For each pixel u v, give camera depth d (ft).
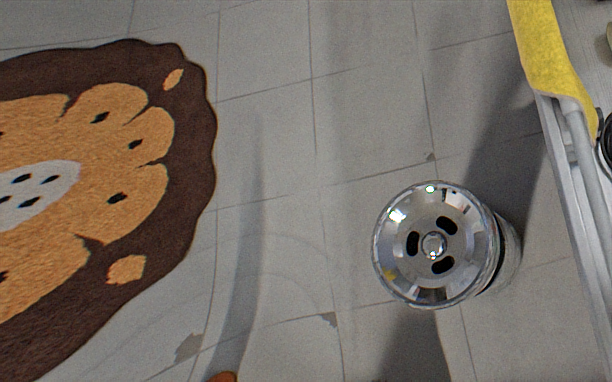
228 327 4.636
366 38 6.021
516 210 5.173
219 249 4.937
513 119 5.588
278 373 4.470
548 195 5.237
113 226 5.023
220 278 4.818
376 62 5.890
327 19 6.134
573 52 2.902
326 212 5.148
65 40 6.015
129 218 5.043
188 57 5.908
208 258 4.899
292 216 5.117
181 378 4.518
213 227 5.032
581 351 4.600
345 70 5.849
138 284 4.799
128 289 4.788
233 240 4.979
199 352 4.579
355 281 4.853
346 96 5.705
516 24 2.304
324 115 5.607
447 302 2.891
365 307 4.745
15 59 5.857
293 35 6.040
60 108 5.595
